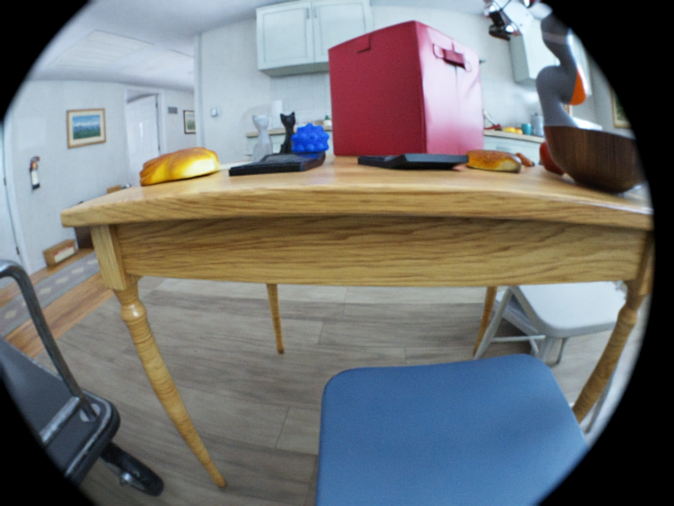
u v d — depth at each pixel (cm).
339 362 111.1
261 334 131.3
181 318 144.5
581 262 25.2
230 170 37.3
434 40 44.7
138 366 106.3
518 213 21.1
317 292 167.0
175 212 26.8
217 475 57.2
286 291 170.0
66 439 38.0
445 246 28.1
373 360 110.5
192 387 97.8
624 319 25.7
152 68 297.9
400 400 37.9
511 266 27.3
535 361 39.2
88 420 45.2
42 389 49.7
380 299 155.1
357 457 29.5
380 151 58.7
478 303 140.9
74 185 272.5
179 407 47.1
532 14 140.4
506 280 27.9
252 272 32.9
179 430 48.4
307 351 118.8
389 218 28.2
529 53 157.4
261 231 31.0
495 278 28.1
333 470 28.0
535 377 35.8
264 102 247.6
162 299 164.4
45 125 208.5
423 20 194.1
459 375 40.7
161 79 361.5
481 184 23.2
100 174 315.7
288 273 32.1
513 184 24.1
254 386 99.9
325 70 225.6
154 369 42.8
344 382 42.7
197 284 183.1
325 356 115.1
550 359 90.5
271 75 230.7
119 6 124.7
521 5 36.0
